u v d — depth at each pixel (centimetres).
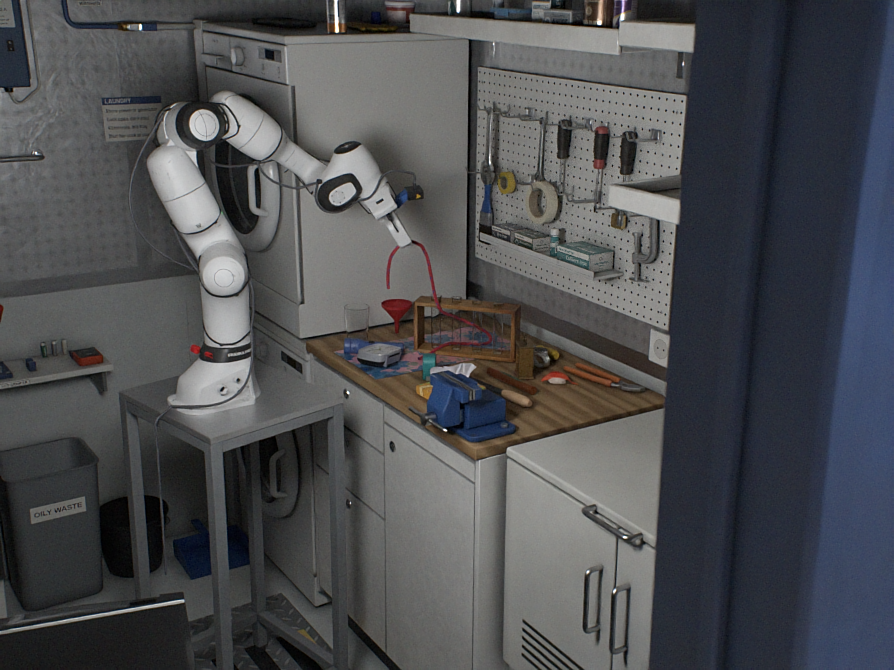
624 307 290.8
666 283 275.9
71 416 372.4
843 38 43.1
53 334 361.9
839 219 44.4
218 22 350.3
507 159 324.2
